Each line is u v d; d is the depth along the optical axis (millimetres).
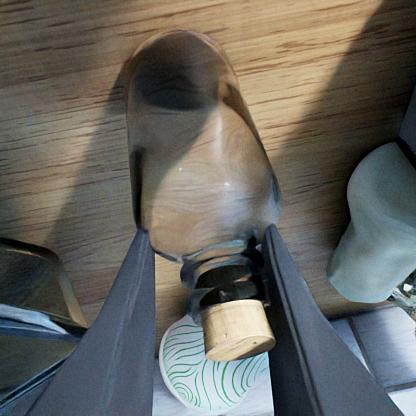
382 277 218
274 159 186
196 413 357
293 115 166
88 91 138
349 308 392
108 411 62
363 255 206
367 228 185
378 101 168
